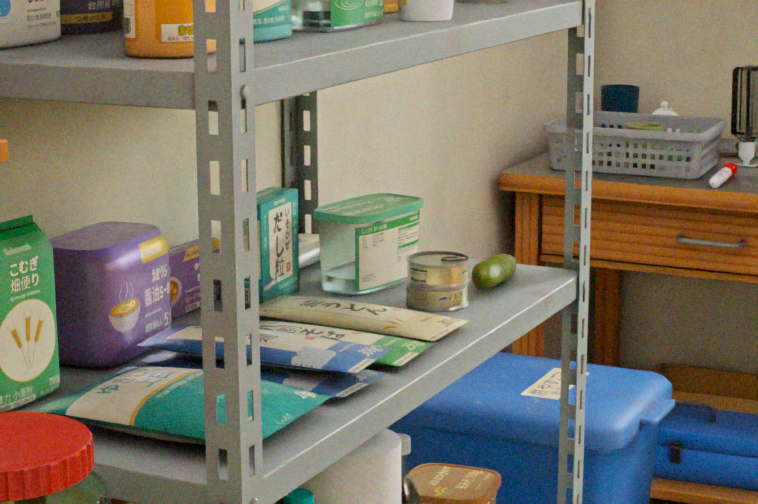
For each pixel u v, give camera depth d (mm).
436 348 1802
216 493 1395
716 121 3022
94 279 1699
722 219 2822
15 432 1324
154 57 1420
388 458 1852
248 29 1318
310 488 1854
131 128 1951
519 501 2466
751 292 3366
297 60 1404
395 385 1673
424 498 2107
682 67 3334
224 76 1305
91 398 1530
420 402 1708
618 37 3383
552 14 1945
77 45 1540
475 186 2918
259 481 1407
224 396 1515
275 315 1892
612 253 2928
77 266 1701
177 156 2047
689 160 3015
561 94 3271
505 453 2455
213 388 1373
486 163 2953
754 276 2822
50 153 1814
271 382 1574
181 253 1925
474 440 2473
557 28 1965
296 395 1551
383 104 2554
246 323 1362
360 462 1832
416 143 2677
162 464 1452
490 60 2924
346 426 1557
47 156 1810
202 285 1356
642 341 3499
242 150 1328
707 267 2852
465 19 1773
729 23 3270
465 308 1965
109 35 1632
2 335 1565
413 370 1723
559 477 2227
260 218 1933
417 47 1616
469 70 2843
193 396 1511
